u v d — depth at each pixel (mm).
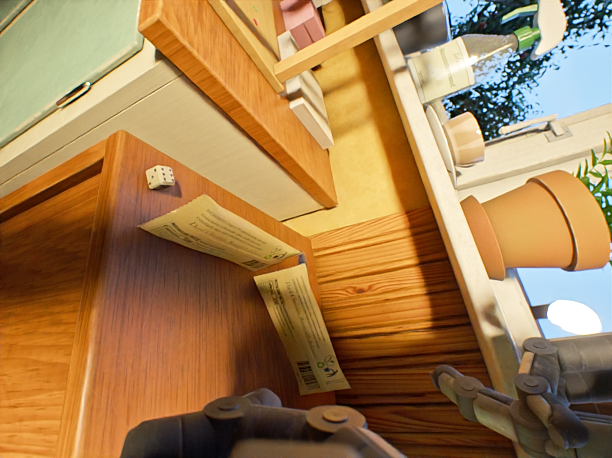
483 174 534
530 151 511
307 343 328
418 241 479
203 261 269
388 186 544
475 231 371
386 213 531
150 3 222
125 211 211
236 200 350
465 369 401
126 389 177
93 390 161
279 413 88
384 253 498
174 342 217
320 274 539
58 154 344
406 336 446
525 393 167
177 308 228
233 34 323
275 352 333
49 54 369
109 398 167
